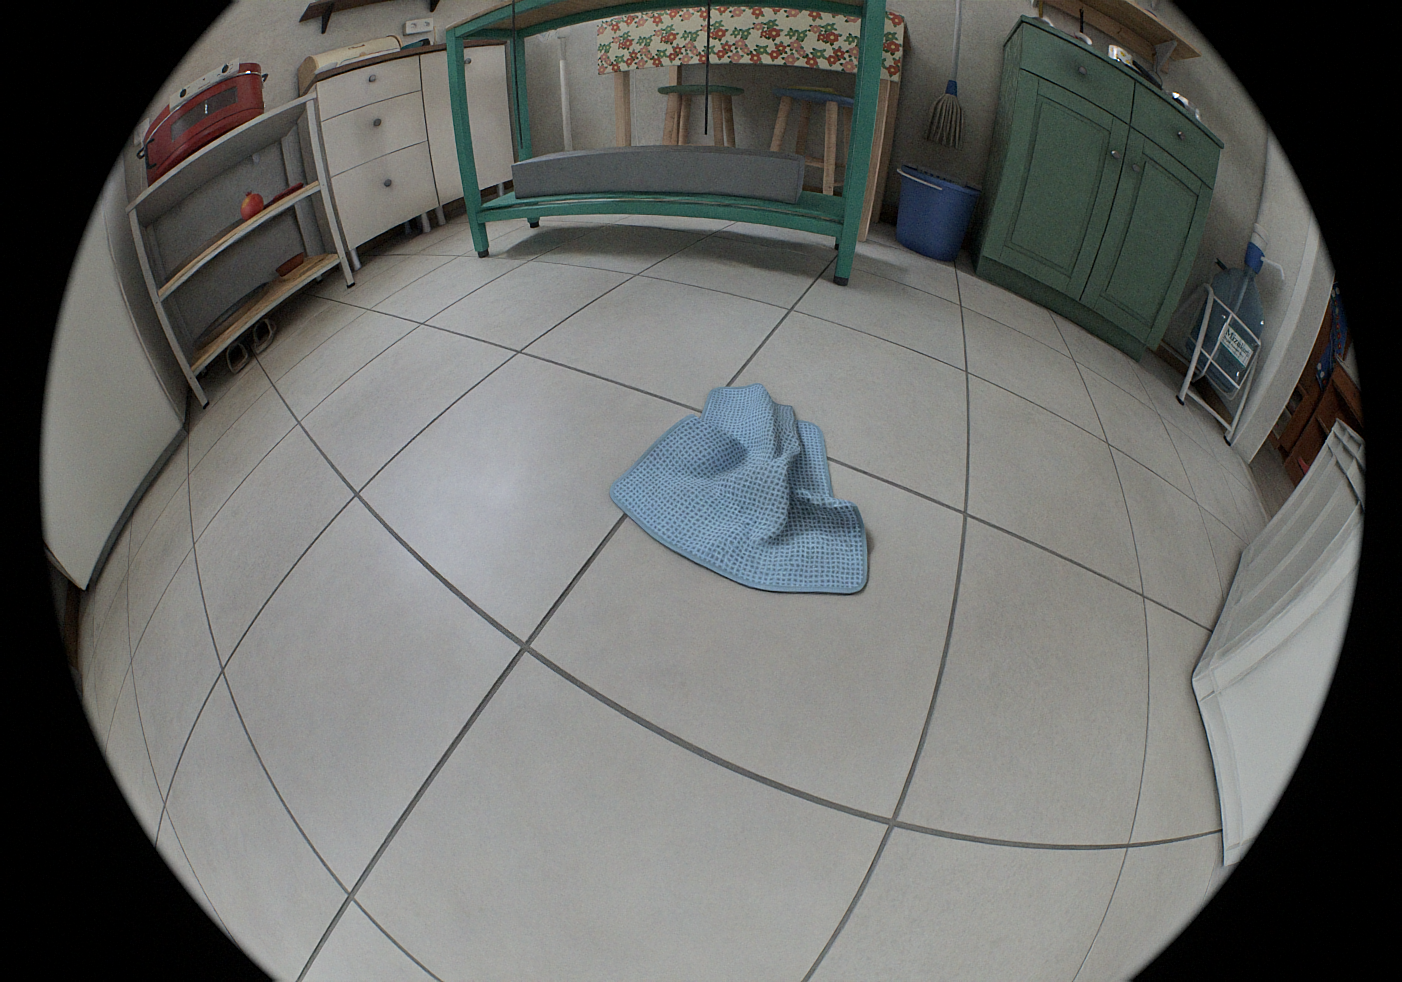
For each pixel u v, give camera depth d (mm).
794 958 145
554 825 219
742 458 461
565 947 146
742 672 312
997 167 785
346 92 607
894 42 567
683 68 1162
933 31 676
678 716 287
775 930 165
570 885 186
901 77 877
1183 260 485
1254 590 179
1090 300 789
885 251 1034
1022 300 932
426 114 961
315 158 608
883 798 234
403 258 1103
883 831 215
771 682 306
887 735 269
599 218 1168
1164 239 502
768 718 286
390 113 826
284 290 745
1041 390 606
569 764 255
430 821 200
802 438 487
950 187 848
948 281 925
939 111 846
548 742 265
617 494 427
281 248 902
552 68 1300
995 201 805
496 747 256
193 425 537
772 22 648
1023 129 598
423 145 1043
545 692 292
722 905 182
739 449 459
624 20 751
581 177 807
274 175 688
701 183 770
